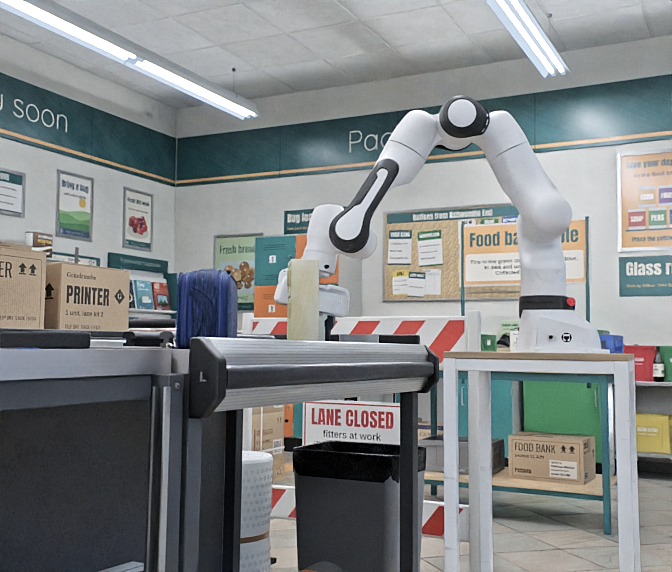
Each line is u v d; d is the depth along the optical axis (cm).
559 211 200.4
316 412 315.5
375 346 204.8
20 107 650.9
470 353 195.0
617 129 638.8
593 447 444.7
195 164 811.5
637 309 625.2
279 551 360.5
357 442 282.6
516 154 209.1
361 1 567.0
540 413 615.5
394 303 711.0
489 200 680.3
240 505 259.2
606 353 201.8
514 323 656.2
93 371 125.3
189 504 140.7
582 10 582.2
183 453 140.9
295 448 265.5
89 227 714.7
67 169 694.4
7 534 184.8
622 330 628.8
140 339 209.1
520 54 666.4
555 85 663.2
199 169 809.0
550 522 429.5
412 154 210.5
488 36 628.6
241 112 715.0
